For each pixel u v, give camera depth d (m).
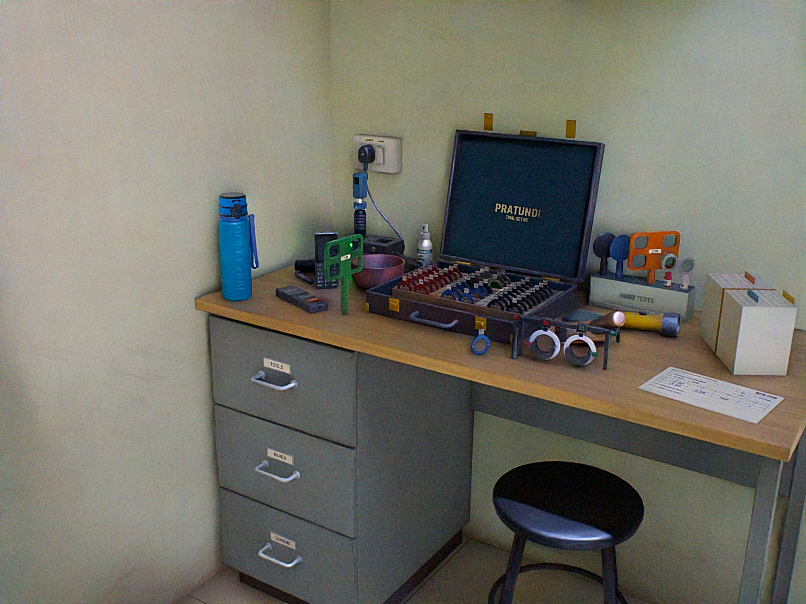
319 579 1.954
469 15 1.986
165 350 1.926
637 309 1.839
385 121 2.183
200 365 2.028
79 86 1.621
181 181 1.875
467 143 2.024
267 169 2.100
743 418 1.368
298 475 1.900
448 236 2.065
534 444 2.192
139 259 1.817
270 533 2.002
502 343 1.669
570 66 1.889
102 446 1.825
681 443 1.937
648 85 1.810
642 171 1.863
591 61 1.861
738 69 1.708
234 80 1.953
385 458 1.909
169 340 1.931
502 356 1.606
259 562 2.053
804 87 1.653
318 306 1.819
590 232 1.886
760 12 1.661
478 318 1.680
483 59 1.995
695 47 1.741
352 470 1.811
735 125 1.738
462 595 2.147
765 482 1.355
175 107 1.824
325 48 2.200
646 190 1.869
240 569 2.099
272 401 1.887
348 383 1.754
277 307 1.853
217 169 1.959
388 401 1.875
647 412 1.390
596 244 1.861
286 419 1.878
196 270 1.961
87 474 1.804
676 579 2.073
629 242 1.853
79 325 1.719
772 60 1.671
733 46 1.702
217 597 2.126
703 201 1.810
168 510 2.026
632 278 1.865
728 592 2.009
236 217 1.829
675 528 2.040
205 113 1.898
